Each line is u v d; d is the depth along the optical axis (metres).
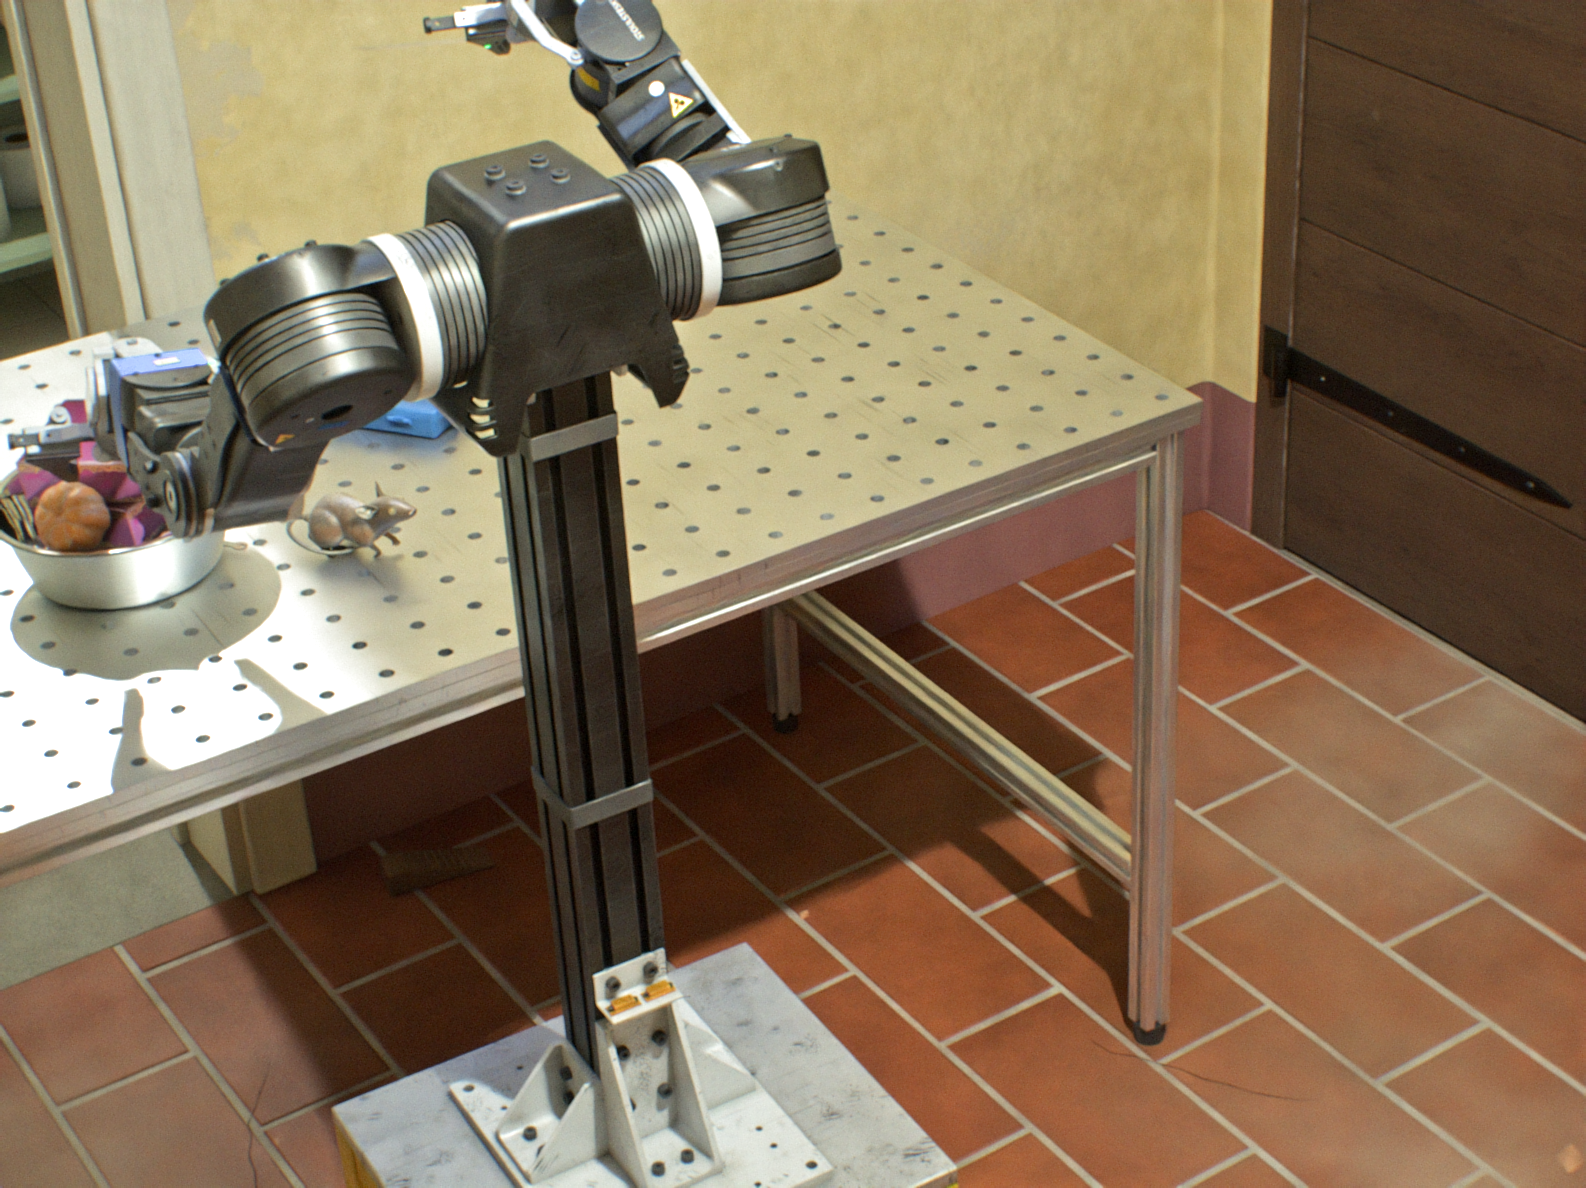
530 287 1.682
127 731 2.124
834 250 1.823
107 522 2.232
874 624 3.552
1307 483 3.606
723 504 2.376
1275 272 3.518
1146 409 2.483
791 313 2.688
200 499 1.826
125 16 2.645
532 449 1.762
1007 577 3.651
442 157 2.920
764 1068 2.156
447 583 2.287
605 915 1.976
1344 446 3.519
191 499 1.833
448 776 3.269
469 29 2.175
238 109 2.768
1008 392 2.525
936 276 2.743
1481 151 3.146
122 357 2.009
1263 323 3.571
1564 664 3.308
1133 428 2.461
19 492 2.338
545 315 1.696
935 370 2.569
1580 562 3.229
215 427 1.767
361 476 2.452
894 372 2.570
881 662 3.115
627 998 1.989
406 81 2.858
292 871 3.178
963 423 2.478
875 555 2.377
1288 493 3.646
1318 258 3.442
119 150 2.701
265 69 2.766
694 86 2.008
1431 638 3.497
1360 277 3.389
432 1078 2.166
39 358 2.689
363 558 2.329
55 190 2.837
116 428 1.994
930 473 2.403
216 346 1.666
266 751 2.114
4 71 4.242
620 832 1.939
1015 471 2.407
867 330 2.648
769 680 3.367
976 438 2.453
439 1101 2.143
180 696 2.162
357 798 3.208
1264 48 3.398
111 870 3.223
